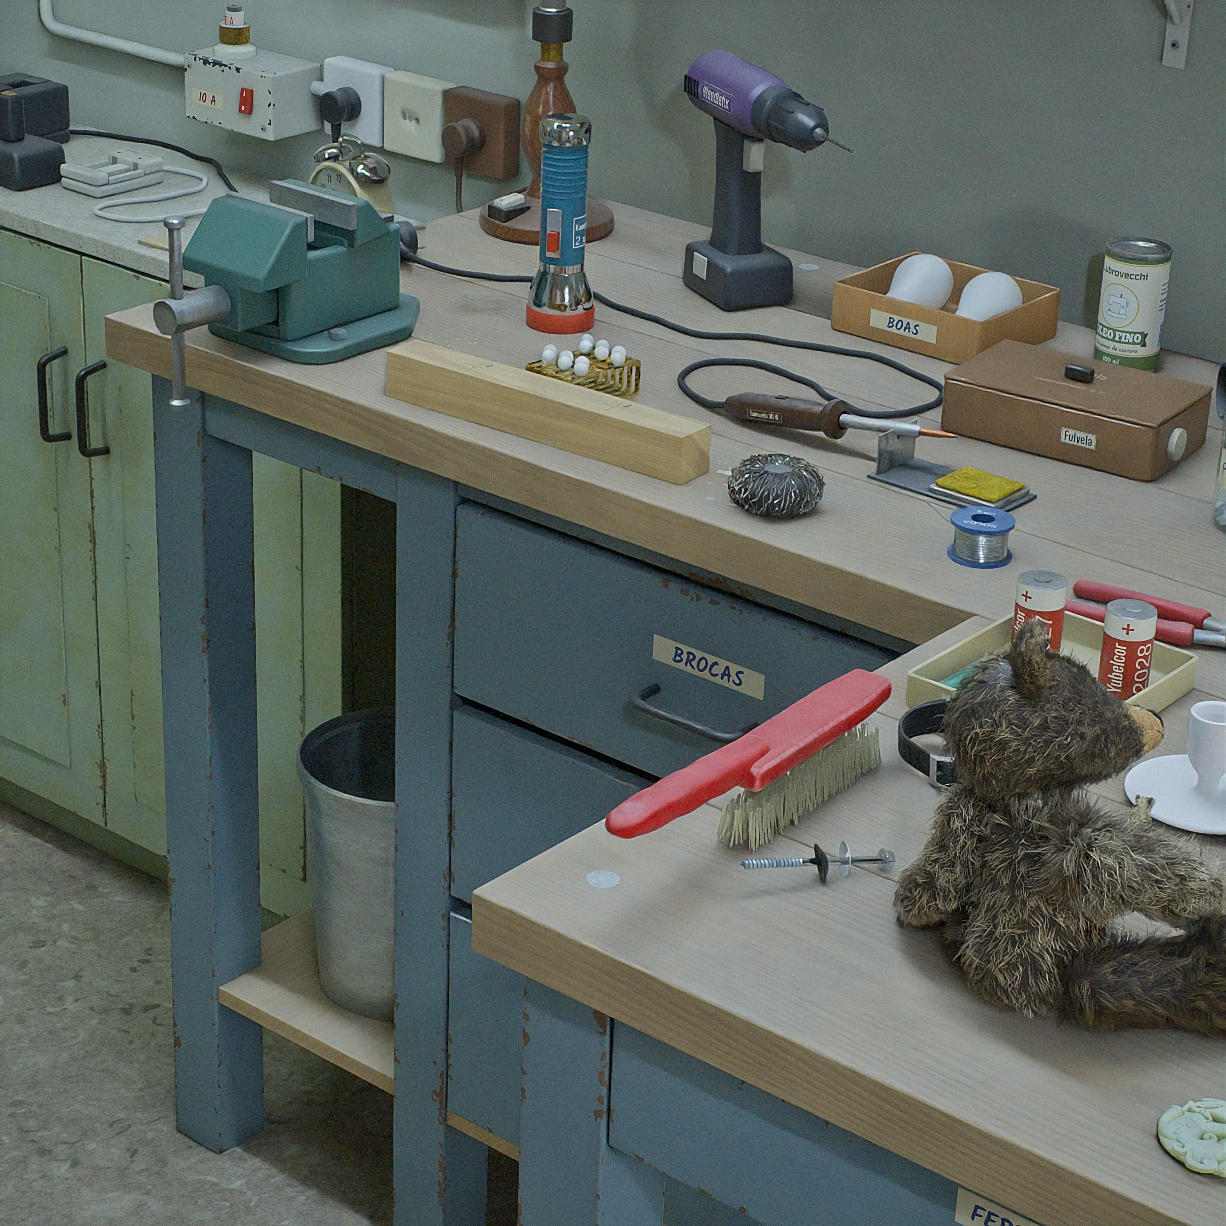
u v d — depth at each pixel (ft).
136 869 11.011
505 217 8.979
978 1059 4.781
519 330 8.196
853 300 8.219
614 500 7.099
